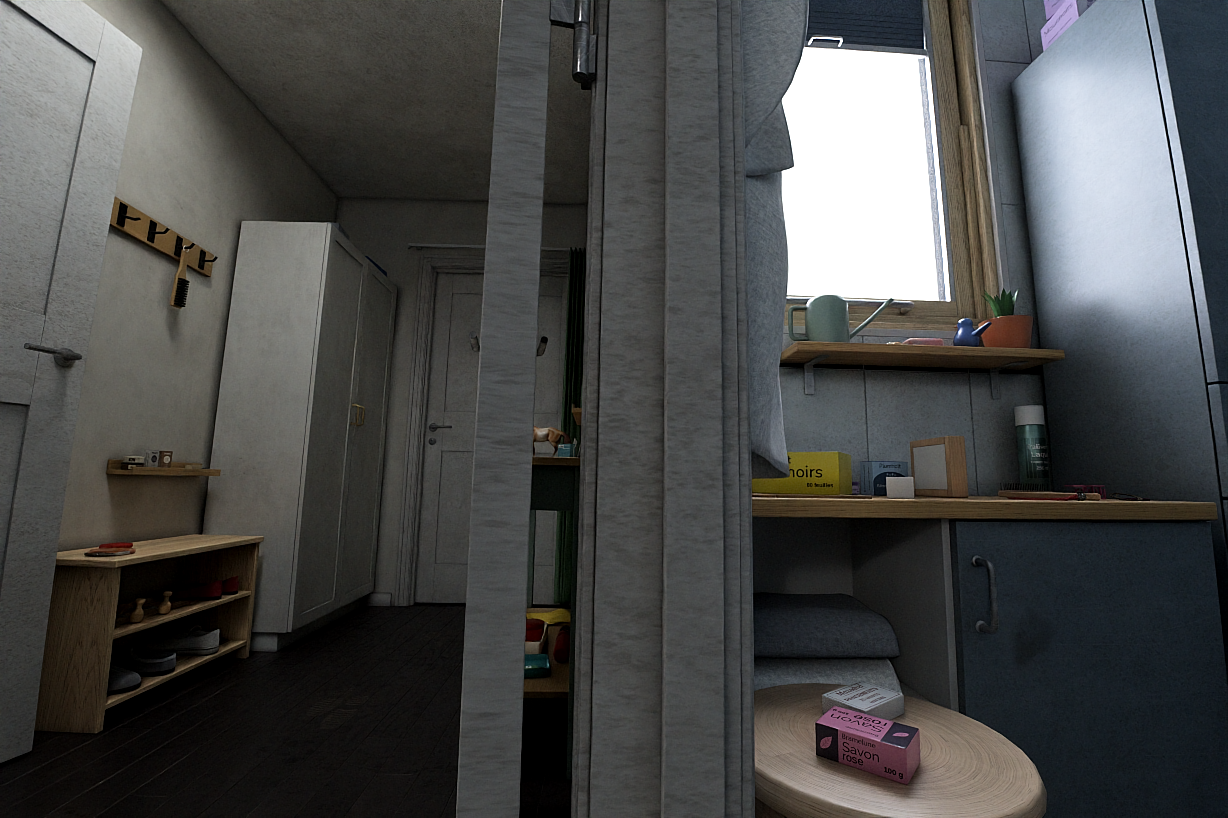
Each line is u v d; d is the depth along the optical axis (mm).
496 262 384
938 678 815
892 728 516
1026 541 804
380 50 2179
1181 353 900
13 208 1289
